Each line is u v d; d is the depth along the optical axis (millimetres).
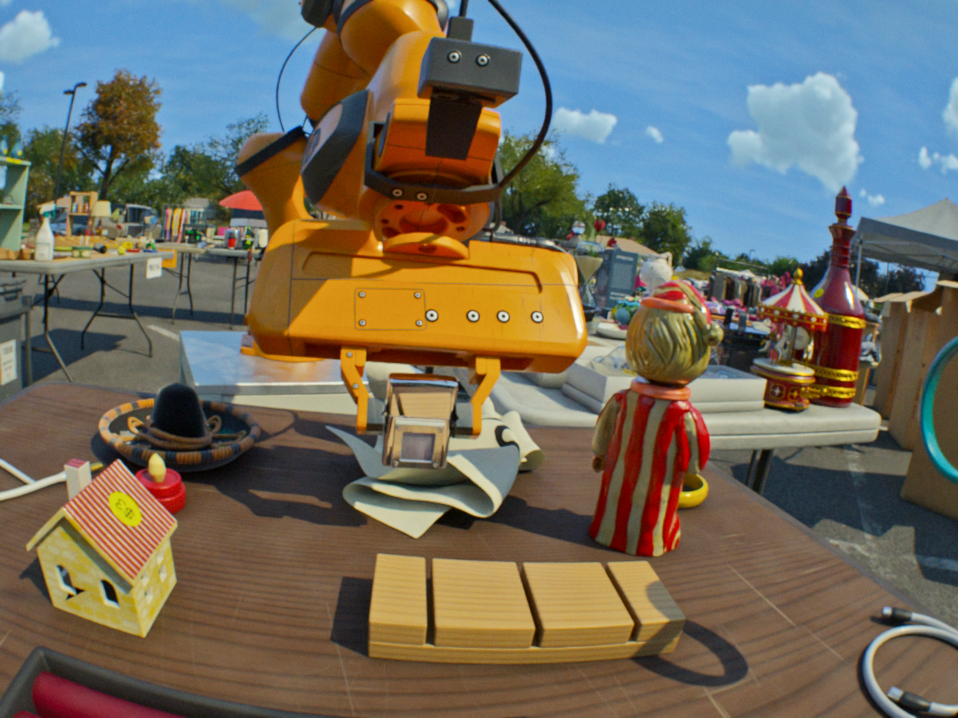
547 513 397
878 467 2682
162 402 385
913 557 1540
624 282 1818
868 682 175
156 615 205
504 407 698
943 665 168
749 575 308
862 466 2706
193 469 364
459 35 235
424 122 289
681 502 411
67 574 195
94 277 7867
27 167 2101
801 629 240
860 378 3868
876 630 223
